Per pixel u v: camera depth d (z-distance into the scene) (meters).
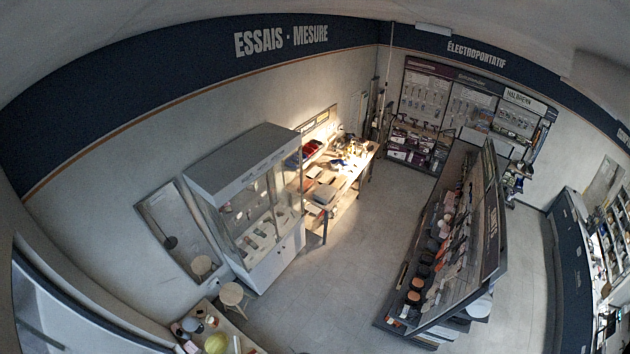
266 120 2.174
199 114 1.506
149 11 0.344
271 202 1.946
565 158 2.446
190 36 1.186
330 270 2.824
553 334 1.174
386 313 2.173
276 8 1.095
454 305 1.208
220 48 1.426
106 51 0.763
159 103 1.200
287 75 2.182
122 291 1.211
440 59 3.425
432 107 3.987
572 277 1.462
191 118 1.459
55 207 0.695
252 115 1.986
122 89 0.946
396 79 4.177
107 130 0.942
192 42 1.219
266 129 2.045
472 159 2.437
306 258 2.983
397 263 2.852
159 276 1.555
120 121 1.003
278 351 1.931
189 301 1.968
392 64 4.053
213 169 1.560
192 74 1.328
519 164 3.058
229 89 1.656
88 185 0.901
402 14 1.062
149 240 1.408
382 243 3.148
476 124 3.455
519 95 2.624
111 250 1.109
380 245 3.122
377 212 3.655
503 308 1.941
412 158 4.497
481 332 1.776
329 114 3.227
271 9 1.154
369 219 3.538
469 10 0.355
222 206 1.437
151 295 1.496
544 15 0.130
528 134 2.893
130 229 1.239
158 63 1.084
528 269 2.298
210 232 2.003
